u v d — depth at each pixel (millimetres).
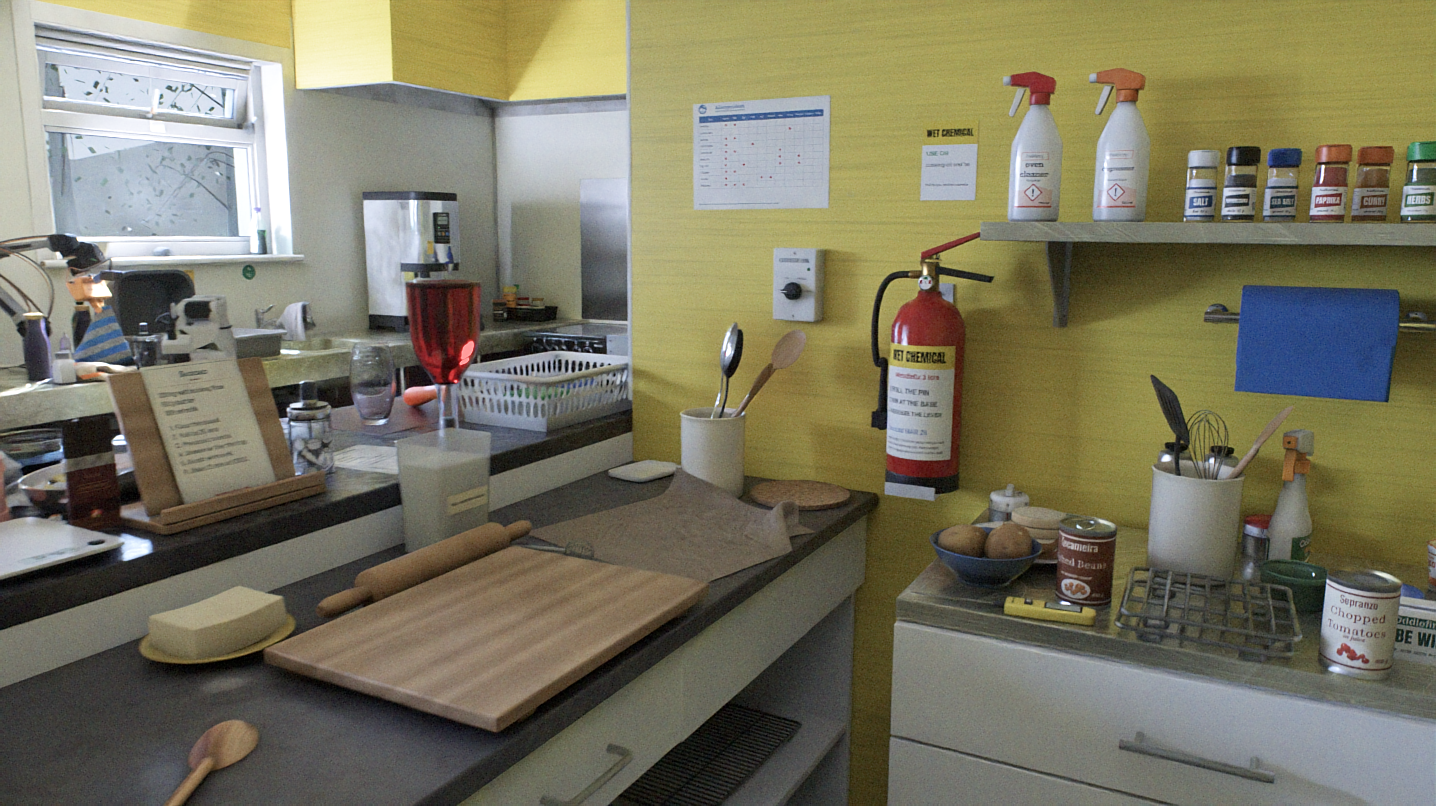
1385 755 1146
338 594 1290
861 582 1990
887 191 1884
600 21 4559
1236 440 1667
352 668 1099
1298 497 1464
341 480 1629
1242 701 1208
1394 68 1498
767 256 2017
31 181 3550
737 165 2019
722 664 1466
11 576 1136
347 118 4748
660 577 1394
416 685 1060
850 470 1998
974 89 1784
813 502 1859
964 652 1363
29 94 3521
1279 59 1564
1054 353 1784
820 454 2023
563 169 5463
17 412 2984
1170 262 1676
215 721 1041
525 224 5634
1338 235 1391
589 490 1970
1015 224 1591
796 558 1629
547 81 4738
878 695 2038
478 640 1176
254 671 1159
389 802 897
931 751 1406
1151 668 1272
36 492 1392
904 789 1434
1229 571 1467
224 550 1350
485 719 1000
